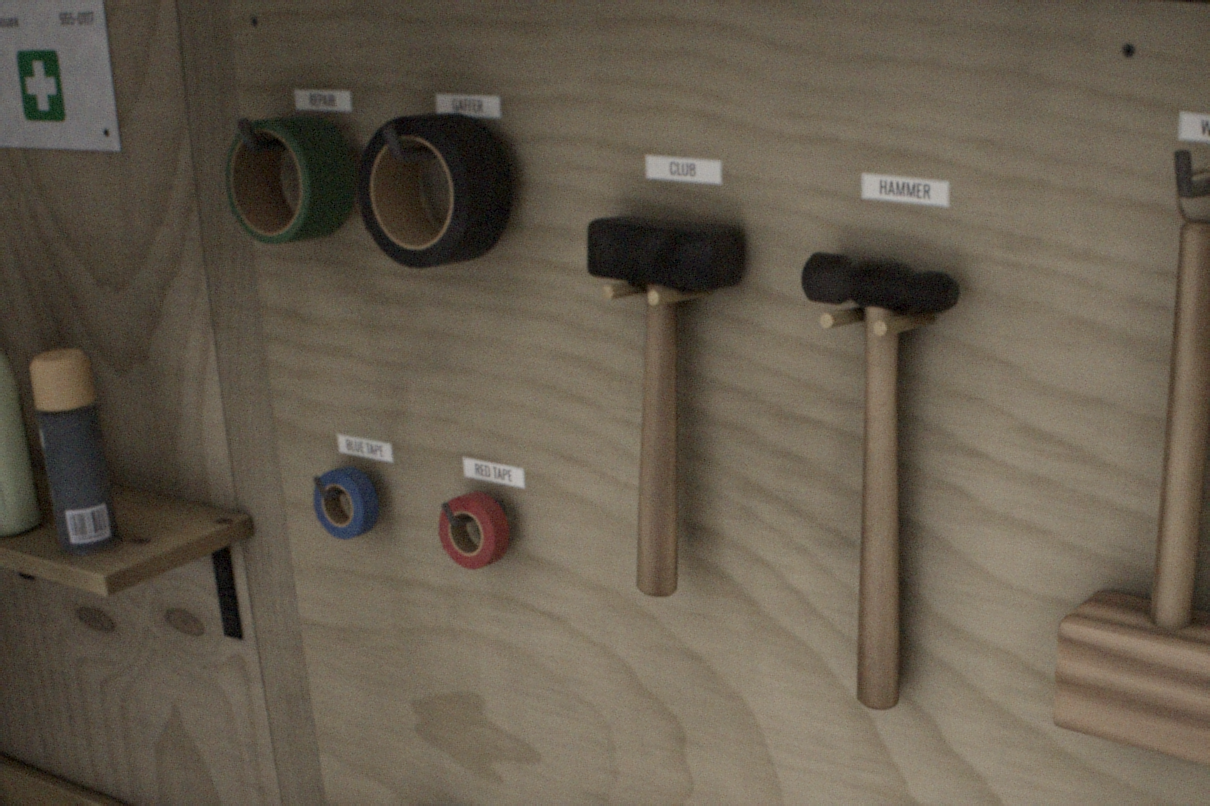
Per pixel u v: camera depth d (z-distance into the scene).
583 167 1.205
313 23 1.271
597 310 1.251
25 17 1.446
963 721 1.239
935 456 1.161
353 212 1.329
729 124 1.133
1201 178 0.993
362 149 1.298
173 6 1.354
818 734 1.310
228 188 1.294
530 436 1.332
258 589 1.594
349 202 1.296
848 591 1.242
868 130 1.086
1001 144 1.046
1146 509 1.100
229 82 1.357
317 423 1.445
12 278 1.601
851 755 1.302
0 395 1.460
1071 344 1.079
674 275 1.149
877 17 1.049
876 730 1.281
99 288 1.541
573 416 1.302
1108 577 1.134
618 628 1.367
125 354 1.558
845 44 1.068
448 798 1.553
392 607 1.489
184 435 1.561
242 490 1.549
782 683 1.307
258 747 1.691
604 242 1.168
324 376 1.418
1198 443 1.016
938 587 1.203
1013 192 1.055
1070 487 1.121
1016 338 1.096
